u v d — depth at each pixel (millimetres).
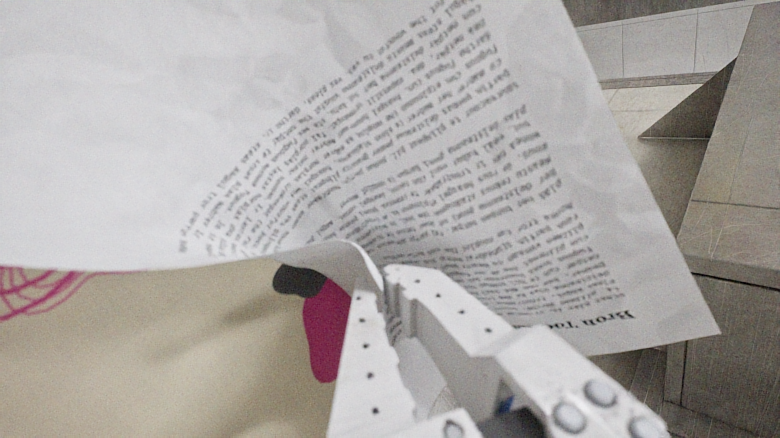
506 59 128
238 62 142
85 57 112
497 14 127
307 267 170
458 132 138
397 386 99
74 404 121
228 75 141
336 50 149
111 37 115
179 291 140
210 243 139
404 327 137
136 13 119
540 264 144
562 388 86
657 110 878
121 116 119
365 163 162
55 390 117
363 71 148
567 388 86
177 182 133
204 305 147
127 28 118
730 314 309
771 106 415
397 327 209
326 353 195
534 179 133
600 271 142
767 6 621
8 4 99
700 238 309
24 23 102
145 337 134
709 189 348
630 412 81
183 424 147
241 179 150
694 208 336
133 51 120
